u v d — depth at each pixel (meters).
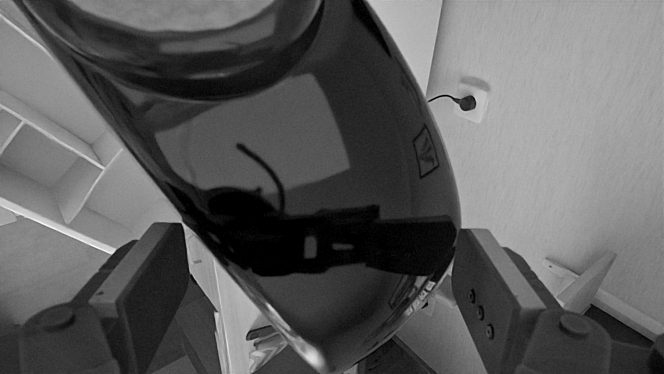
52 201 0.349
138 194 0.425
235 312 1.166
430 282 0.121
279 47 0.073
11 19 0.286
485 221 1.160
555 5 0.849
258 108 0.080
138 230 0.432
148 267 0.095
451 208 0.111
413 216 0.100
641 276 0.887
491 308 0.096
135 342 0.089
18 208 0.301
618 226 0.890
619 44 0.785
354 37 0.088
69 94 0.347
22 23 0.307
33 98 0.333
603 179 0.884
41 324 0.075
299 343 0.102
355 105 0.087
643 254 0.870
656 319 0.891
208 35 0.068
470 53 1.032
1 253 1.419
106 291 0.086
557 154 0.943
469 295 0.109
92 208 0.403
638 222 0.858
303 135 0.083
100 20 0.068
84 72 0.078
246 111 0.080
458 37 1.043
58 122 0.351
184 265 0.120
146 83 0.075
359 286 0.098
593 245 0.946
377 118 0.090
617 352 0.080
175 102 0.077
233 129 0.079
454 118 1.131
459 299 0.118
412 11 0.898
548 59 0.893
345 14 0.088
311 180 0.085
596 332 0.077
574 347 0.073
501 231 1.129
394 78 0.092
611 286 0.943
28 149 0.347
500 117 1.024
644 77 0.771
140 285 0.091
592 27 0.810
